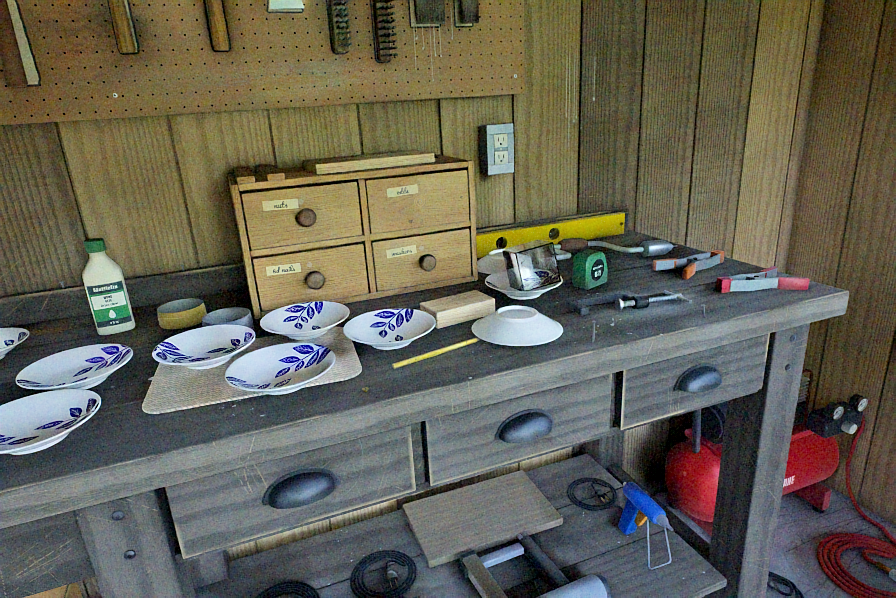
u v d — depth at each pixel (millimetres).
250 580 1340
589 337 909
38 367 860
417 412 776
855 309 1704
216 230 1220
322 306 1038
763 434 1116
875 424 1715
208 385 817
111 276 1016
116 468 651
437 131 1334
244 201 1009
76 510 678
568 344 889
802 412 1695
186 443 683
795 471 1661
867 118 1582
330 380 810
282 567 1372
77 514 679
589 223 1492
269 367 834
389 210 1110
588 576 1222
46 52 1010
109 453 672
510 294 1078
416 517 1481
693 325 931
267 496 765
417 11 1179
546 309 1038
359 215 1091
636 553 1350
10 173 1061
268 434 706
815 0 1623
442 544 1386
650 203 1619
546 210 1501
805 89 1705
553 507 1487
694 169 1640
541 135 1433
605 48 1428
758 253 1832
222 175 1193
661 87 1521
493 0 1269
